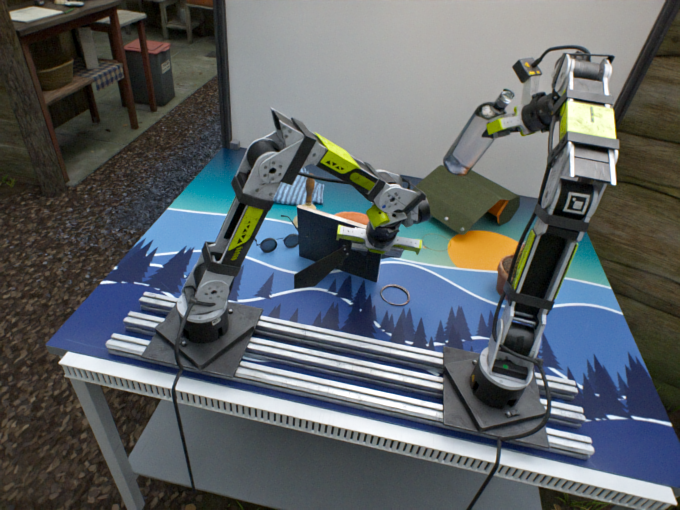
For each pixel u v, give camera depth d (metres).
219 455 1.393
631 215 1.656
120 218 2.669
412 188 1.551
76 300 2.141
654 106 1.455
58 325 2.016
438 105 1.448
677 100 1.420
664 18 1.178
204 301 0.842
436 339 1.025
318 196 1.426
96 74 3.037
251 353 0.934
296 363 0.925
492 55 1.332
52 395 1.752
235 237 0.777
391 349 0.951
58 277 2.246
